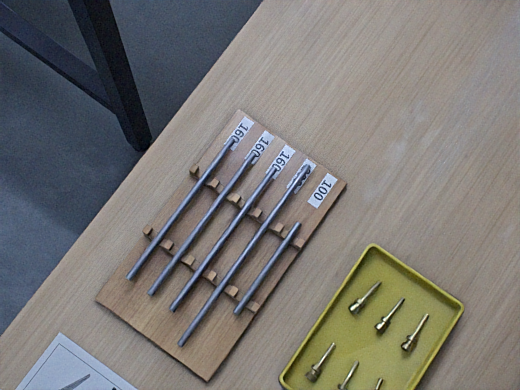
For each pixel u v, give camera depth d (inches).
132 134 59.53
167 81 65.83
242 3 67.74
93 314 28.01
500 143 30.02
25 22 57.37
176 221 28.58
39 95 65.17
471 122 30.19
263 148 29.34
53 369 27.50
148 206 29.01
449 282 28.69
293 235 28.16
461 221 29.25
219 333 27.68
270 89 30.26
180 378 27.58
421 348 27.98
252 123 29.56
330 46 30.76
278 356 27.86
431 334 28.10
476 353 28.12
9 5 66.97
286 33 30.84
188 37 66.84
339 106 30.18
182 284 28.04
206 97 30.10
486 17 31.25
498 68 30.75
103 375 27.50
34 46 56.95
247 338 27.97
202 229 28.54
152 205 29.02
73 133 64.48
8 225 62.50
